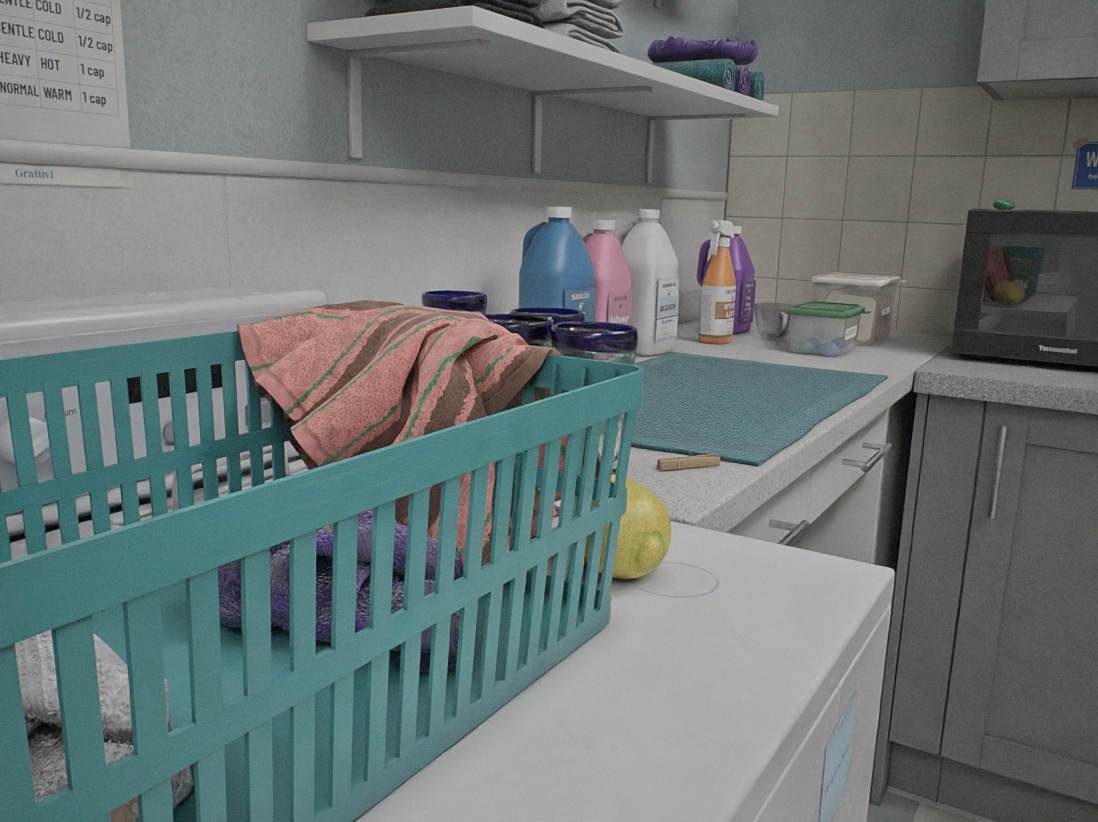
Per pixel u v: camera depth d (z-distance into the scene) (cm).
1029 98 200.8
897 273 224.4
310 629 35.5
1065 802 175.9
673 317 178.3
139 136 99.0
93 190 95.4
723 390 141.0
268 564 32.9
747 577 69.2
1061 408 155.5
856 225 227.5
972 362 178.1
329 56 120.2
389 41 115.0
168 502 82.4
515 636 49.8
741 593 66.2
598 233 160.8
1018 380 159.7
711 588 67.0
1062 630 165.8
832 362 173.4
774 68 231.4
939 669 177.7
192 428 85.0
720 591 66.5
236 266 112.2
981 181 211.5
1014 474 164.8
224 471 89.3
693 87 155.8
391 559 39.0
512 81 149.1
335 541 35.9
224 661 53.7
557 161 170.9
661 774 44.8
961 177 213.5
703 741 47.6
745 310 209.1
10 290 89.7
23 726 26.0
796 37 227.4
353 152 125.2
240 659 54.0
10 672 25.3
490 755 45.9
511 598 48.7
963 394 163.2
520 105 158.4
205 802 32.6
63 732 27.3
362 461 36.1
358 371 67.8
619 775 44.6
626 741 47.5
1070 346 169.6
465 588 44.4
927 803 189.9
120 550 27.5
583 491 53.3
